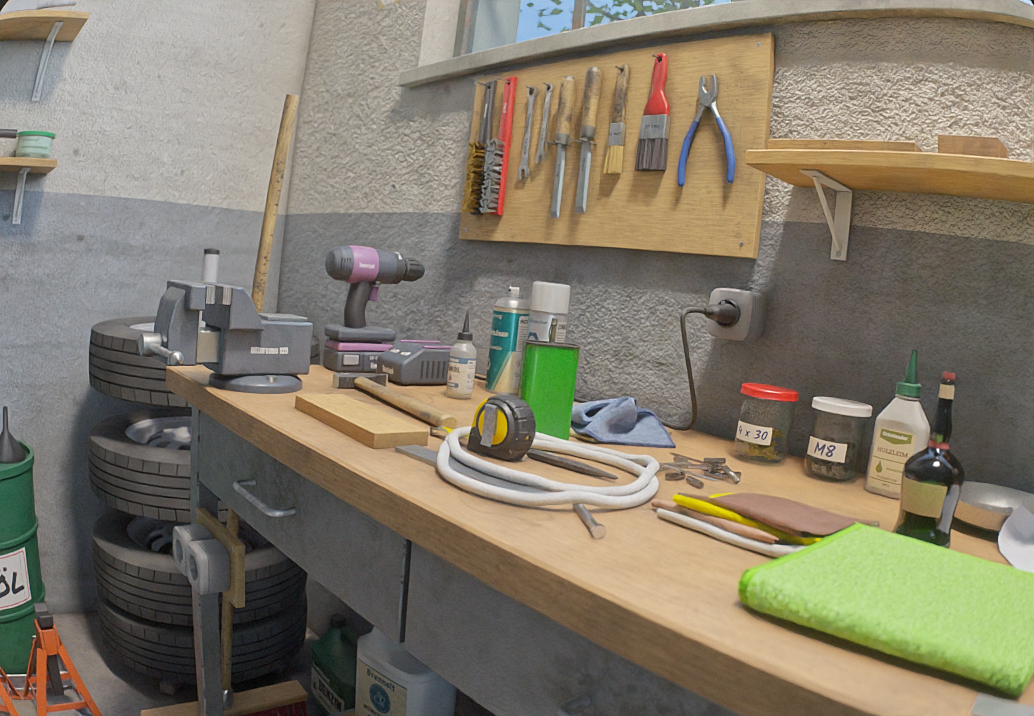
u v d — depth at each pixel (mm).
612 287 1264
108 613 1588
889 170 774
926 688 354
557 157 1300
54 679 1369
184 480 1505
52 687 1377
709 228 1093
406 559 721
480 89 1485
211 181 2014
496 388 1267
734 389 1088
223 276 2094
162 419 1876
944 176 737
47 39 1548
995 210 792
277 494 932
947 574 478
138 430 1763
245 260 2133
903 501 625
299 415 913
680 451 955
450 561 596
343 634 1704
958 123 819
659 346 1192
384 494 666
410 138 1707
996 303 798
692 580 510
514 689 601
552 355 887
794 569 479
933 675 369
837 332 966
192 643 1566
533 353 881
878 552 522
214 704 1241
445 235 1603
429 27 1682
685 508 644
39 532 1801
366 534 769
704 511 625
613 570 517
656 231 1166
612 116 1215
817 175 870
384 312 1775
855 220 940
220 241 2068
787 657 397
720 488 781
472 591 640
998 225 791
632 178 1200
